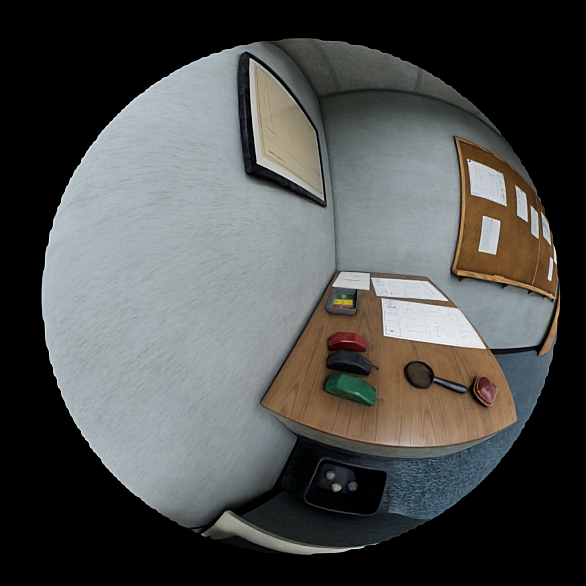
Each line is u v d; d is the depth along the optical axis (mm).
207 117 80
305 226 461
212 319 178
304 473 477
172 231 111
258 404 285
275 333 345
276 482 387
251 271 247
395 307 542
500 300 523
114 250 58
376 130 485
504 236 336
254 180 210
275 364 355
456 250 634
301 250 449
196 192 124
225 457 165
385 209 770
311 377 327
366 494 245
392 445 147
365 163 657
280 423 406
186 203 117
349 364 302
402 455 222
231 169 159
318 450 613
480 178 280
